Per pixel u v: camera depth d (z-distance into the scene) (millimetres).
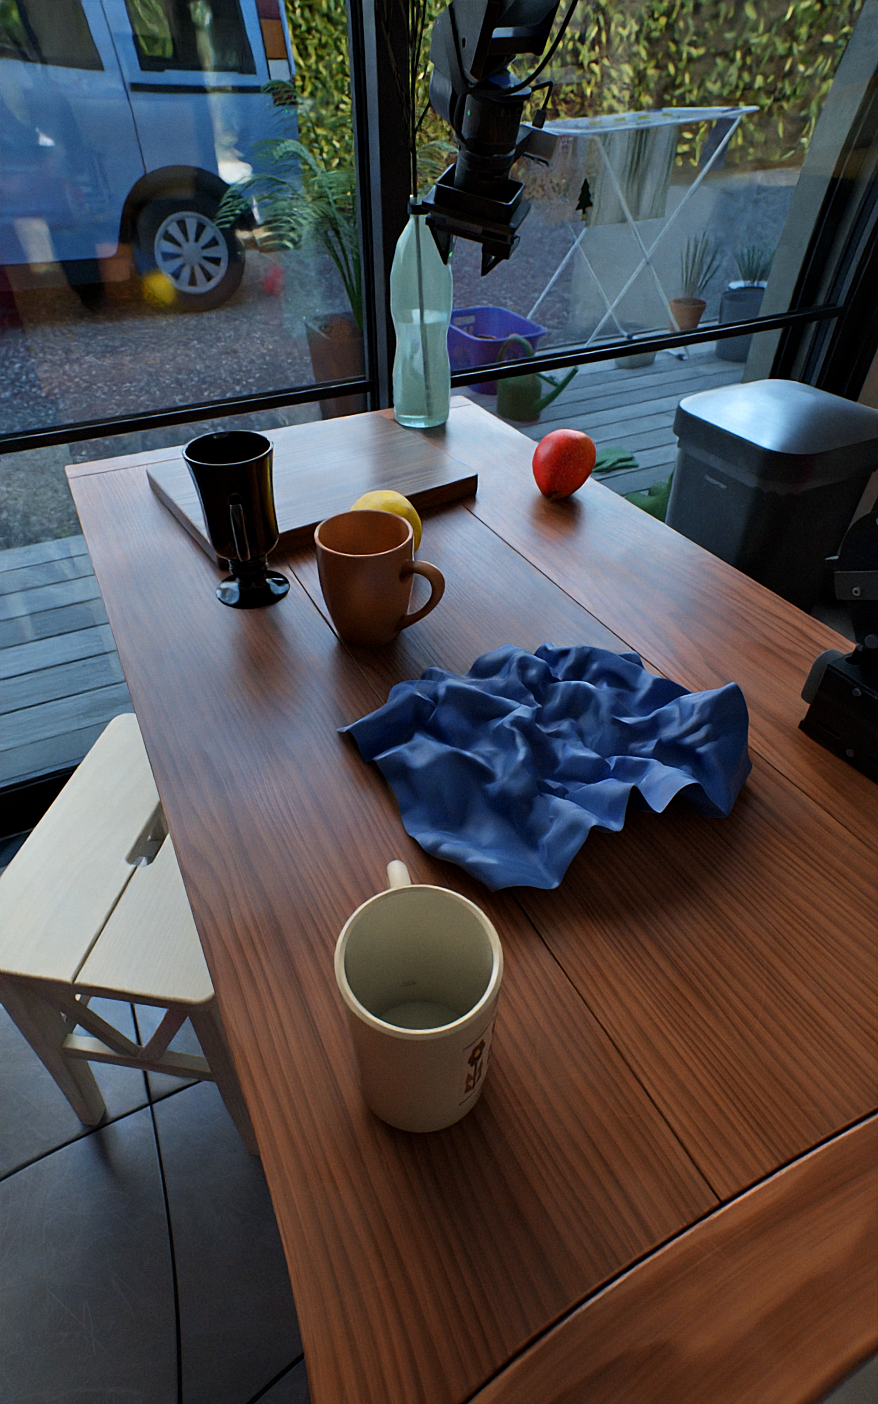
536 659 615
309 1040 412
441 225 829
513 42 726
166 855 896
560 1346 320
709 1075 395
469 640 695
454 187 815
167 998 760
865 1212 355
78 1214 1010
